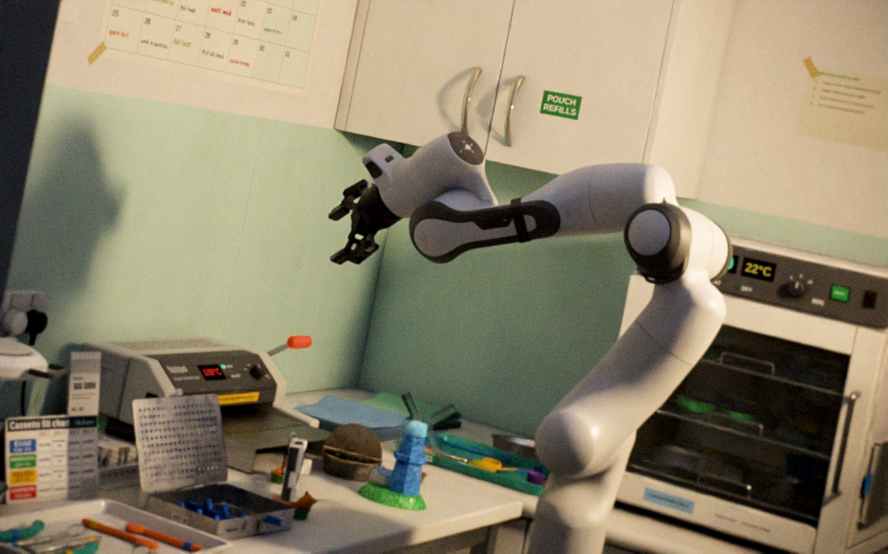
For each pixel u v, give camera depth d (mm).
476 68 3717
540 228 2699
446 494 3174
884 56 3623
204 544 2495
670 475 3313
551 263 3946
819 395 3528
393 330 4131
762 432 3233
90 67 3136
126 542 2447
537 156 3633
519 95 3666
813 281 3187
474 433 3850
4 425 2556
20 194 491
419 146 4141
